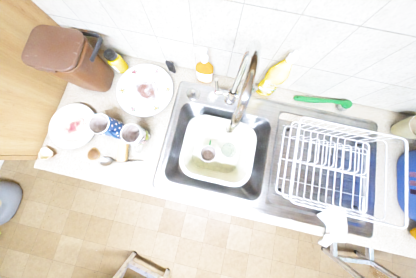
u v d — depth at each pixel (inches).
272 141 22.23
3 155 18.16
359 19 11.93
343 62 16.37
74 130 22.13
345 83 19.57
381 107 23.04
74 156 21.79
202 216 53.91
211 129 29.09
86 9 17.12
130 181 21.27
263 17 13.49
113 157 21.80
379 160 21.96
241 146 28.19
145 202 54.57
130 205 54.37
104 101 23.19
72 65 16.42
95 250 51.91
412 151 21.07
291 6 12.11
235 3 12.84
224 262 51.54
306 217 20.54
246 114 23.00
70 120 22.38
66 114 22.31
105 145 22.08
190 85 23.61
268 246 52.44
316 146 21.40
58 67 16.30
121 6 15.68
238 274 50.98
